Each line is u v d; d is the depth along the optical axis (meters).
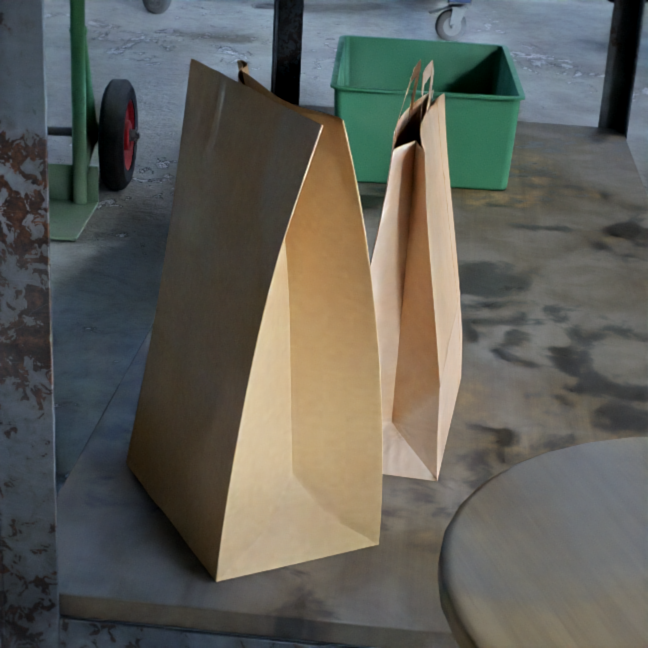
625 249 1.803
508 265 1.725
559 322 1.563
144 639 1.033
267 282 0.982
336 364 1.055
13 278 0.933
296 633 1.022
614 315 1.591
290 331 1.058
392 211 1.146
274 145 0.997
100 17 4.073
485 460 1.254
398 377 1.204
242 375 1.012
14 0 0.861
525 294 1.637
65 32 3.853
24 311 0.941
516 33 4.170
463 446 1.276
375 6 4.467
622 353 1.492
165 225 2.409
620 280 1.697
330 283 1.034
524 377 1.422
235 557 1.057
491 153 1.981
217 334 1.059
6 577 1.024
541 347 1.495
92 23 3.986
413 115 1.264
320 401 1.067
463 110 1.957
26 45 0.871
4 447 0.983
